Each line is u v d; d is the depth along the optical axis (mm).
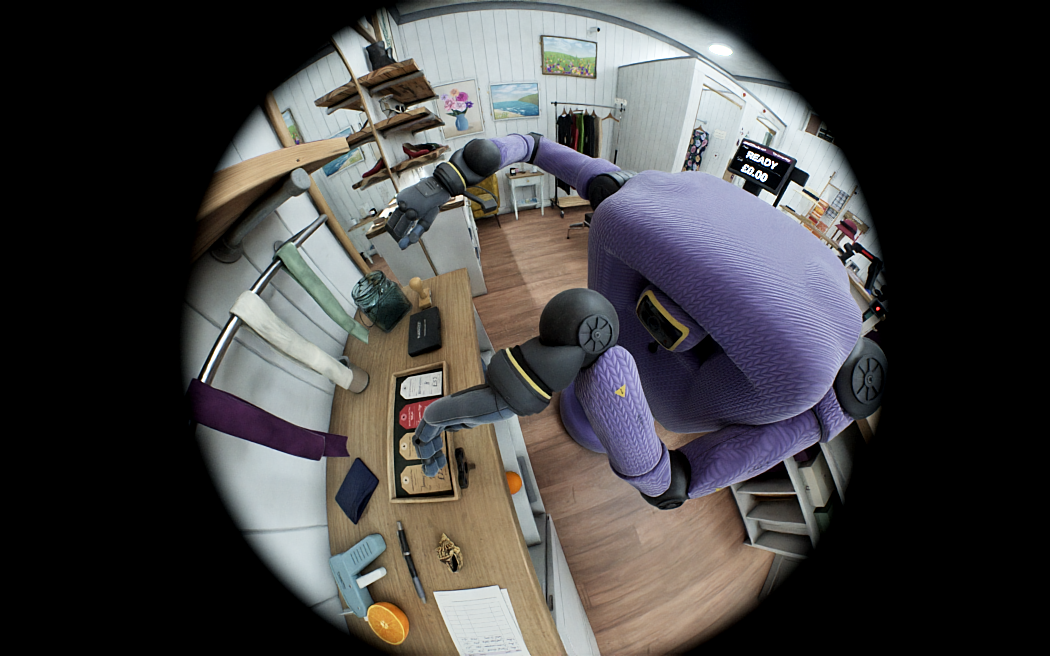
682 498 179
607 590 519
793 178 298
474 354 369
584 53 1115
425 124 1029
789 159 270
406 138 1027
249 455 101
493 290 1771
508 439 644
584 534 727
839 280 85
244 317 99
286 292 241
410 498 216
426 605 119
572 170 368
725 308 150
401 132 925
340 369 249
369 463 248
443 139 1719
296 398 226
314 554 111
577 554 665
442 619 108
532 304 1641
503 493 232
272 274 143
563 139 1871
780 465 447
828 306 85
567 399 1011
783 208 921
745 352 140
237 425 68
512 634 100
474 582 152
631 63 1206
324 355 222
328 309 252
